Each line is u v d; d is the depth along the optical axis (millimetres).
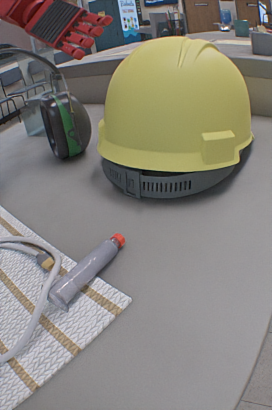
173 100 272
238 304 200
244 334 177
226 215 287
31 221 328
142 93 281
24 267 260
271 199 296
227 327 185
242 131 315
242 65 472
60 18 339
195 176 309
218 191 323
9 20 354
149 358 175
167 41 294
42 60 356
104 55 735
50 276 209
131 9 4720
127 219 306
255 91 491
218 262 238
